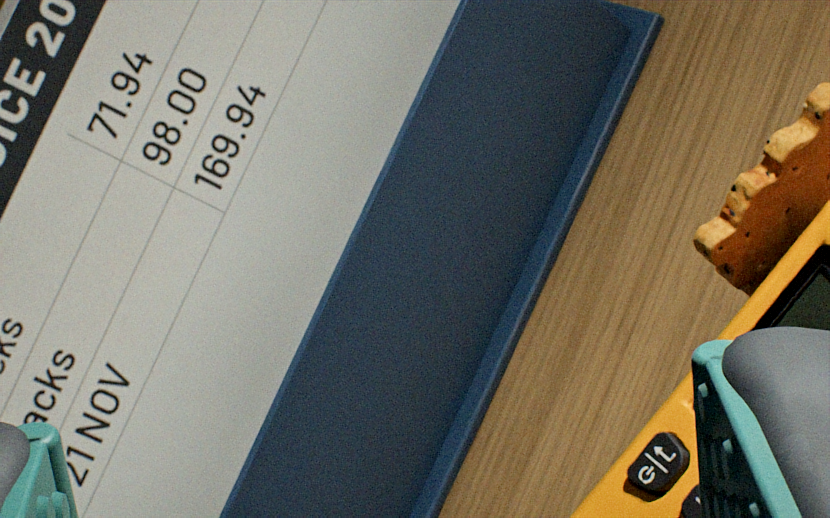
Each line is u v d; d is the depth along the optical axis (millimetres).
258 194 462
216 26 454
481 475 480
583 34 481
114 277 450
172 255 455
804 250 408
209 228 458
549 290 488
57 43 439
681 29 492
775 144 412
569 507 463
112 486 455
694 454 405
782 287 408
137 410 455
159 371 456
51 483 142
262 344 466
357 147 471
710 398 140
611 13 487
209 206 457
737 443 132
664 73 490
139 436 456
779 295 409
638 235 478
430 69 448
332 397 452
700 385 141
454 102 455
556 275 488
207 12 453
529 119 476
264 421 441
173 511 461
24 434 142
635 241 478
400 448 474
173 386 458
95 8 442
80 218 445
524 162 478
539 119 478
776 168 412
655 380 462
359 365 456
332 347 448
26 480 137
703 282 463
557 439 472
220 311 461
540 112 478
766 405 133
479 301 480
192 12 451
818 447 127
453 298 473
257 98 459
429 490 483
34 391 445
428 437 480
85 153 444
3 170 437
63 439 449
